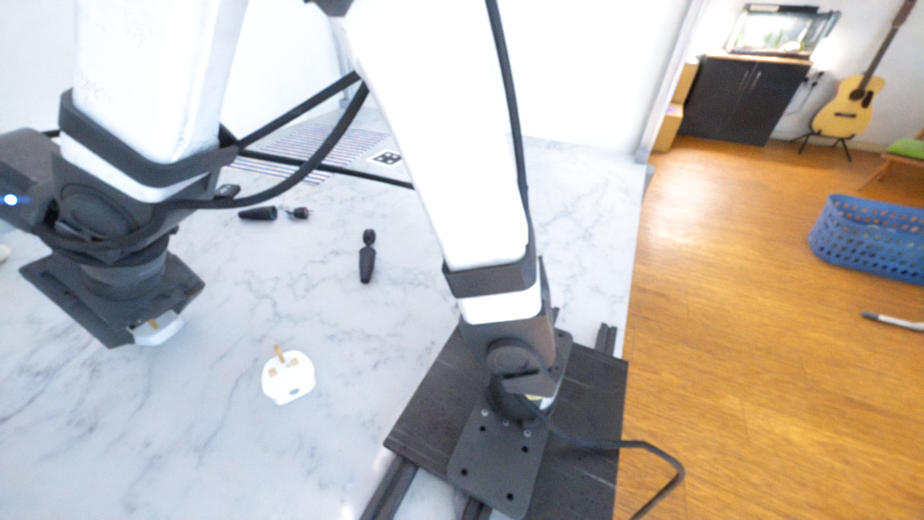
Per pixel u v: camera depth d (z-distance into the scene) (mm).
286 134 989
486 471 289
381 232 620
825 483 1108
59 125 194
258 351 418
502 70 207
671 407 1291
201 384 383
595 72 869
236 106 886
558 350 315
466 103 162
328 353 418
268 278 519
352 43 147
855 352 1512
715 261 1988
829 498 1076
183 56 172
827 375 1418
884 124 3270
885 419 1280
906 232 2026
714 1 3274
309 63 1042
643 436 1206
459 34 145
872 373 1432
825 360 1475
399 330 448
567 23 838
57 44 593
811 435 1226
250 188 735
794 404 1315
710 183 2781
